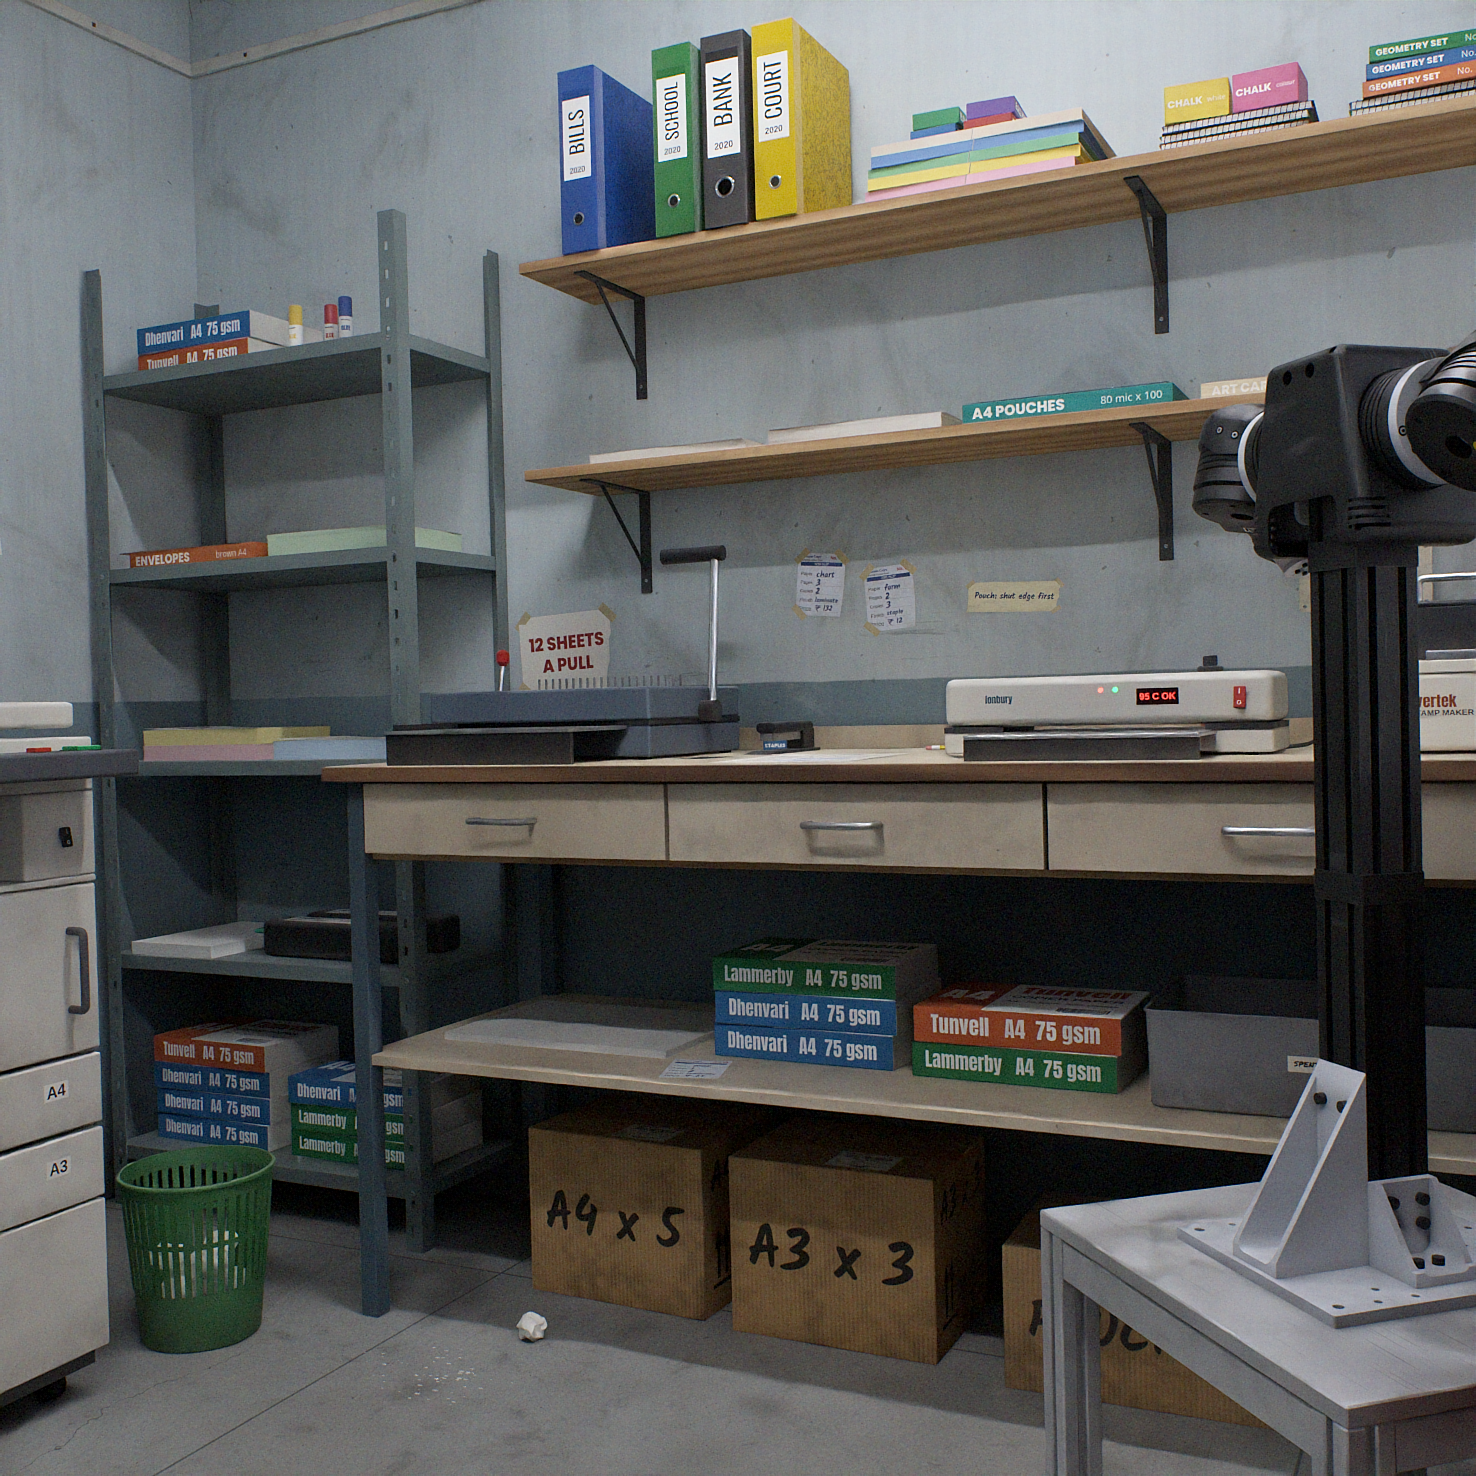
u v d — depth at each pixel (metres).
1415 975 1.309
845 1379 2.220
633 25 2.896
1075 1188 2.583
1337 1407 1.074
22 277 2.991
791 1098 2.160
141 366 3.133
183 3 3.369
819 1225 2.332
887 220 2.474
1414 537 1.254
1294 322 2.398
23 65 3.000
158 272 3.294
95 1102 2.217
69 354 3.086
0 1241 2.075
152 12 3.290
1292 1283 1.264
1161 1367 2.089
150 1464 2.019
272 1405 2.183
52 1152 2.151
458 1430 2.093
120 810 3.182
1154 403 2.261
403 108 3.134
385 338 2.765
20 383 2.983
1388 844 1.300
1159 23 2.476
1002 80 2.590
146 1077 3.232
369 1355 2.345
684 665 2.883
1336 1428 1.076
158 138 3.300
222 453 3.362
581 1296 2.550
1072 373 2.551
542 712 2.510
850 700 2.739
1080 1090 2.142
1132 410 2.263
